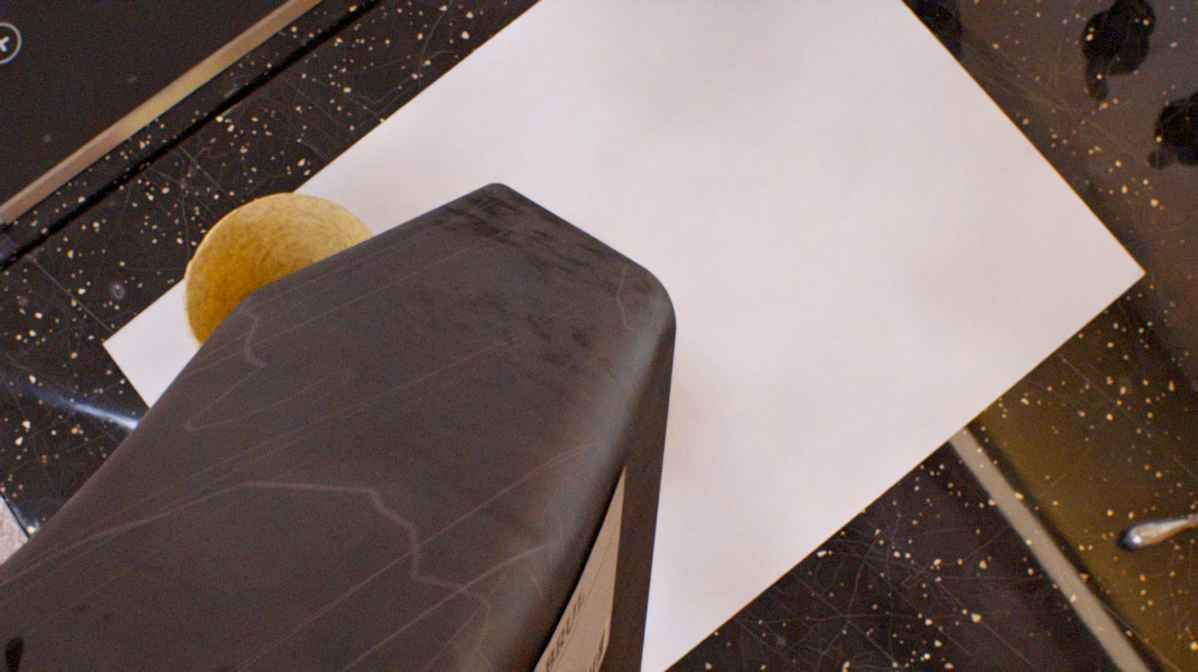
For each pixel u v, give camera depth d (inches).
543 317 4.22
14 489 22.65
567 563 3.69
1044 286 21.86
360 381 3.91
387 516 3.55
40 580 3.31
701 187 22.49
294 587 3.36
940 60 22.49
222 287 20.99
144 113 23.22
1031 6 22.52
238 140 23.20
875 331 21.96
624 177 22.61
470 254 4.40
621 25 22.97
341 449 3.70
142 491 3.52
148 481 3.54
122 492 3.51
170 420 3.70
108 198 23.23
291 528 3.49
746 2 22.87
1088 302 21.77
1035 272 21.90
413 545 3.49
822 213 22.28
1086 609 21.13
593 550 3.86
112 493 3.50
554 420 3.90
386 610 3.34
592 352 4.13
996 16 22.54
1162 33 22.30
